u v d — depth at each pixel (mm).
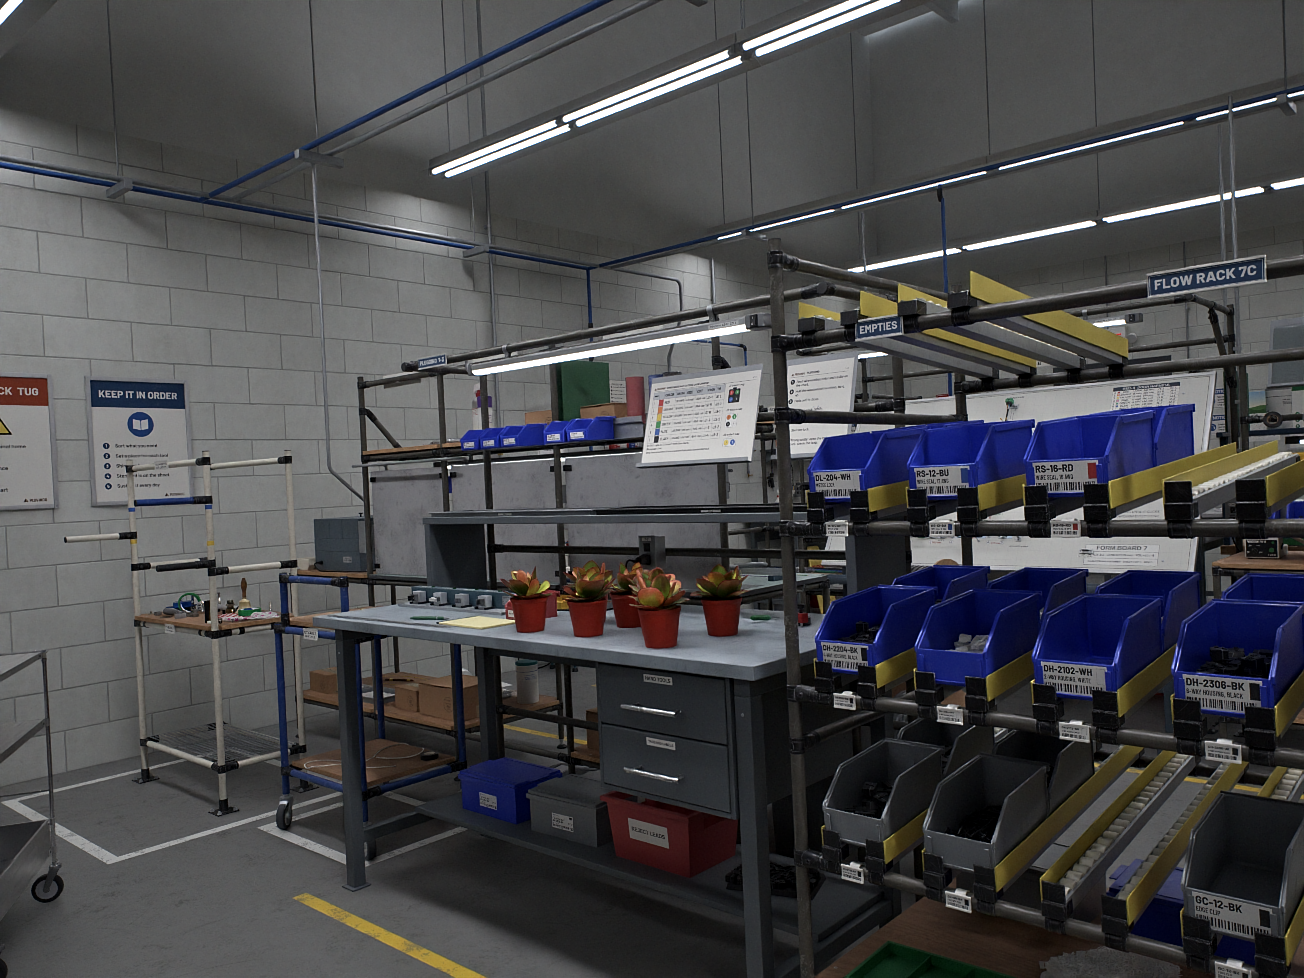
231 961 2832
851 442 2133
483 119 6880
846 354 2752
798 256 9963
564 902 3116
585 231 7764
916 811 2043
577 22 7758
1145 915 2155
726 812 2222
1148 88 9228
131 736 5143
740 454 2920
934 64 10598
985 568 2305
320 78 6117
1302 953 2139
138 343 5215
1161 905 2126
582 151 7762
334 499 6024
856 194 7472
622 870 2835
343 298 6103
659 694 2337
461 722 3898
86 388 5016
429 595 3451
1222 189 4785
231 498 5558
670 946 2792
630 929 2909
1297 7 8446
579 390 4031
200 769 4850
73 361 4986
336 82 6197
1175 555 4258
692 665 2213
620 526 3766
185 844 3807
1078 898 1754
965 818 1951
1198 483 1723
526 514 3283
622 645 2442
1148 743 1604
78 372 5002
